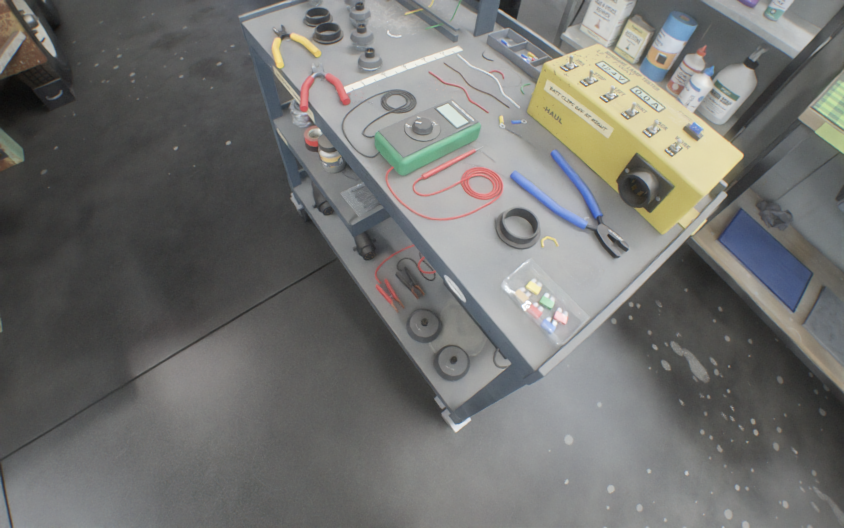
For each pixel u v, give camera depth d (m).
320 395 1.241
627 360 1.377
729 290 1.567
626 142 0.570
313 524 1.047
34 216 1.479
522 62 0.781
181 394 1.194
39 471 1.020
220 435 1.146
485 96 0.736
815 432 1.268
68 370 1.183
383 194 0.610
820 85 1.180
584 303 0.530
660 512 1.116
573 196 0.626
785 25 1.057
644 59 1.521
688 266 1.612
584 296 0.536
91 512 0.986
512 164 0.650
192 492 1.052
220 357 1.270
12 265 1.355
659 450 1.217
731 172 1.630
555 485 1.150
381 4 0.896
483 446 1.200
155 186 1.605
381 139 0.604
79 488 1.013
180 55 2.102
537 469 1.173
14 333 1.223
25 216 1.475
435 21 0.837
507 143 0.674
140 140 1.738
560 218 0.601
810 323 1.210
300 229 1.550
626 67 0.645
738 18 1.052
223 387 1.222
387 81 0.736
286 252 1.493
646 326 1.452
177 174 1.646
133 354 1.240
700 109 1.444
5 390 1.123
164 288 1.374
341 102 0.696
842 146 0.826
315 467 1.130
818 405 1.323
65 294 1.319
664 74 1.494
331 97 0.702
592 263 0.564
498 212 0.596
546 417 1.258
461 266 0.545
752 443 1.238
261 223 1.550
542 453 1.199
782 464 1.204
